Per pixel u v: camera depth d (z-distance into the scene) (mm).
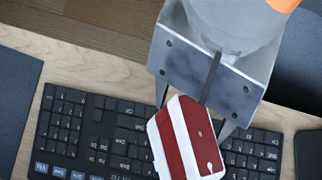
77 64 1136
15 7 1991
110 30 1948
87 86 1124
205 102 619
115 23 1953
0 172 1092
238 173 1049
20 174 1092
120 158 1069
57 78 1132
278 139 1058
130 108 1090
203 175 672
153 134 731
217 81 587
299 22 1069
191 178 676
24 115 1116
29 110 1119
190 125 687
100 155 1073
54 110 1099
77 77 1130
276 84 1221
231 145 1066
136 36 1937
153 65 617
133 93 1115
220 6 481
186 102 696
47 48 1148
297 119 1083
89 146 1078
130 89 1117
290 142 1073
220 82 586
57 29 1961
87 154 1075
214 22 500
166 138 710
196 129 689
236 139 1068
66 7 1978
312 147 1058
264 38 510
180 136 687
